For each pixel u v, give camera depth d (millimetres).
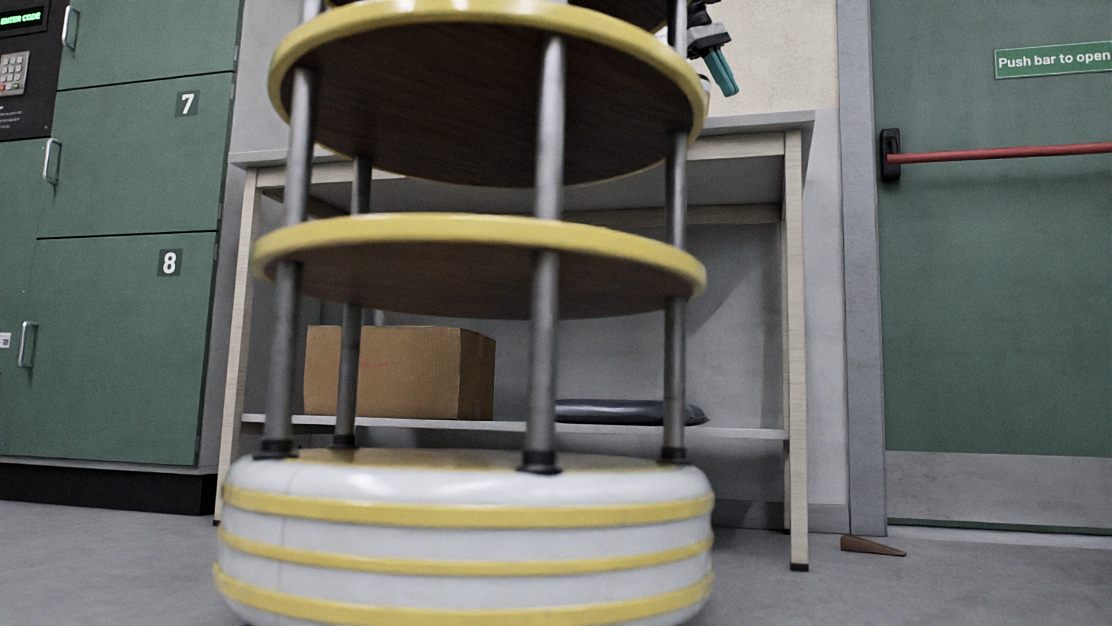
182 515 1821
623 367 2059
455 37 801
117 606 957
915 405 2041
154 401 1842
